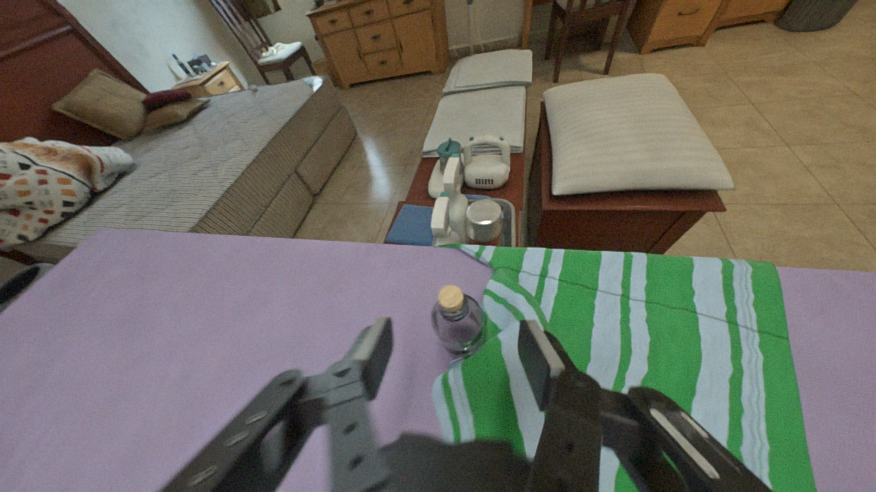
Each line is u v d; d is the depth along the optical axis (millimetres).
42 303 416
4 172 1310
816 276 199
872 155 1134
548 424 61
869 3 1736
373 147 2136
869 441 148
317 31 2597
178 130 1975
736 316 191
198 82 2440
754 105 1453
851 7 1609
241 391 252
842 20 1700
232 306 319
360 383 84
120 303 371
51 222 1400
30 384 321
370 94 2779
